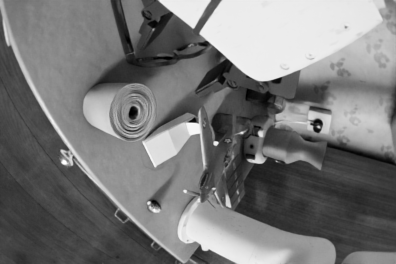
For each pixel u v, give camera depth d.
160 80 0.269
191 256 0.494
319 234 0.427
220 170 0.223
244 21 0.085
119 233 1.183
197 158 0.378
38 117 0.683
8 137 0.571
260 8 0.074
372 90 0.419
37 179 0.715
